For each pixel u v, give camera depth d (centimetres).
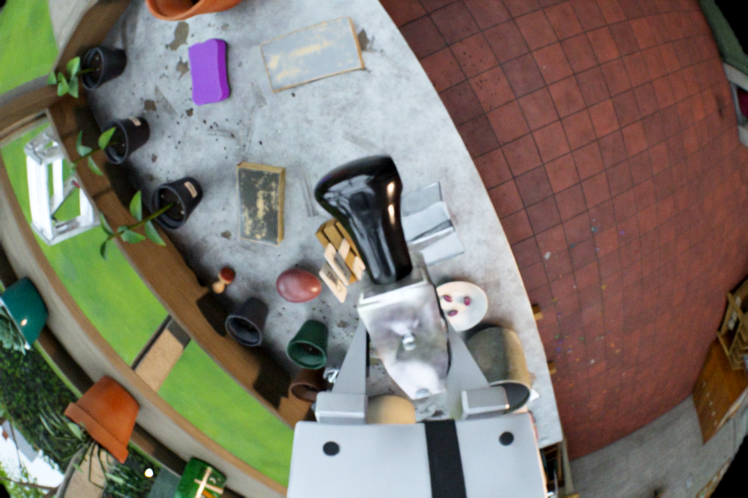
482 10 98.5
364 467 9.7
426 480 9.2
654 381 182.1
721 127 80.7
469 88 116.2
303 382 64.8
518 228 141.9
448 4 99.9
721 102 72.5
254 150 48.6
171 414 33.0
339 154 47.1
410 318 14.2
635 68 91.0
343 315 62.4
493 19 99.5
